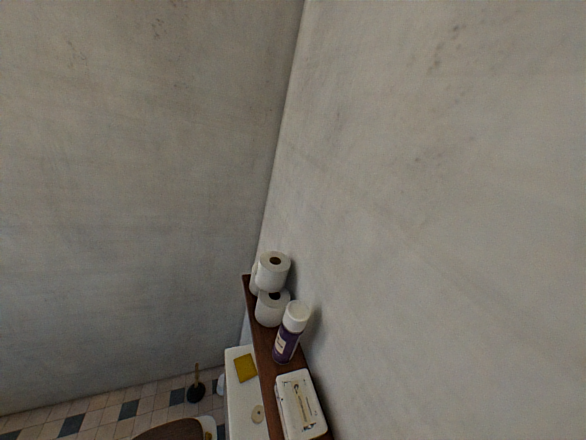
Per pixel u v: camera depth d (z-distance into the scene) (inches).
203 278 48.99
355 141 18.11
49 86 25.42
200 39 27.62
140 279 43.59
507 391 8.70
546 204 7.88
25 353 43.80
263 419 32.77
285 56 31.66
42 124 26.92
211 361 68.30
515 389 8.48
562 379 7.39
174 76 28.69
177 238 41.48
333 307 20.31
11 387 47.22
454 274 10.67
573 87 7.38
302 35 29.31
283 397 19.71
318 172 23.88
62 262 36.67
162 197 36.48
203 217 40.96
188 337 58.27
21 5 21.83
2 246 32.48
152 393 60.86
